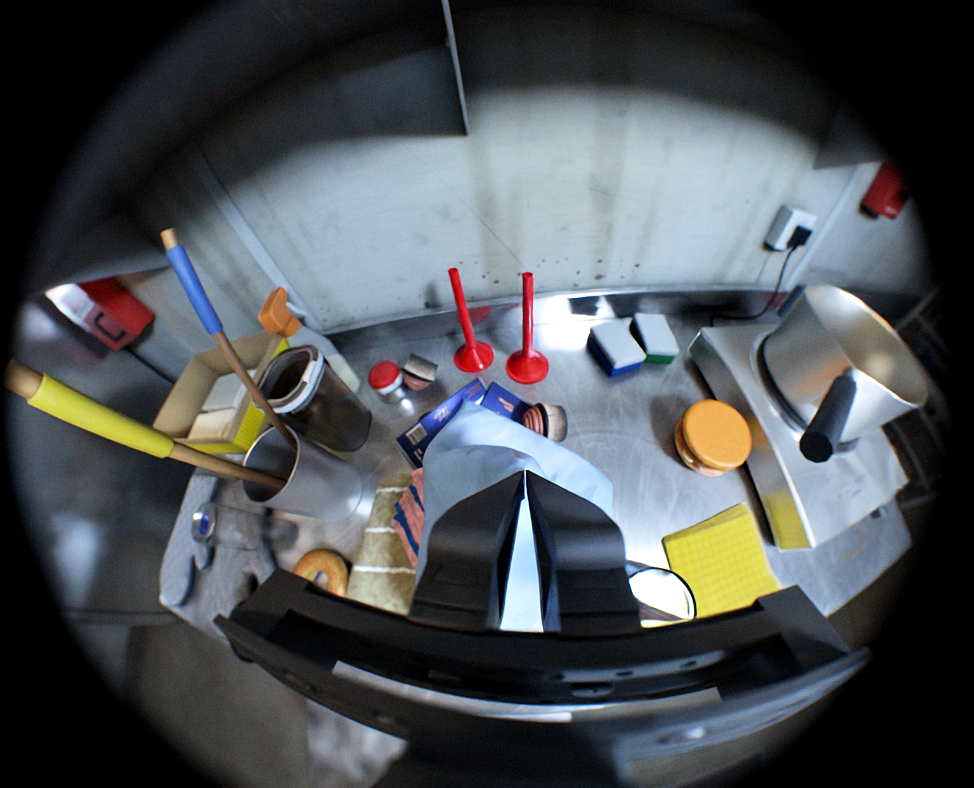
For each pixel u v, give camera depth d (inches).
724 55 4.66
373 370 16.95
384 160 10.62
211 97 4.49
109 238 7.23
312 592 2.11
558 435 13.19
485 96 8.35
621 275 17.20
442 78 7.57
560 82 7.64
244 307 17.33
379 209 12.91
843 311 8.22
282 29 3.07
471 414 12.52
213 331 6.79
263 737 19.83
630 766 15.54
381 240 14.61
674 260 15.67
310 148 9.35
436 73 7.36
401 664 1.99
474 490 7.47
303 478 10.05
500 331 20.59
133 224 8.66
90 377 12.77
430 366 16.91
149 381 20.14
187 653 27.88
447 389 18.09
